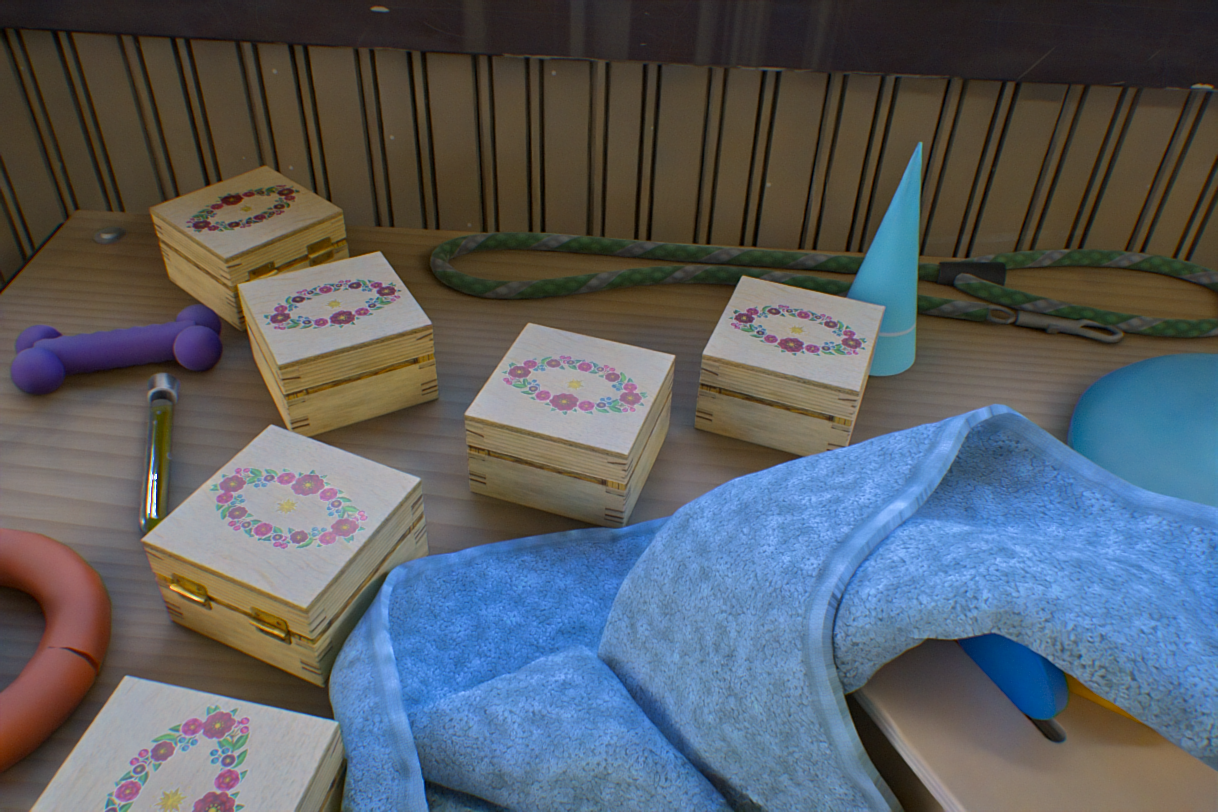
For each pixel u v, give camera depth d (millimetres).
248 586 427
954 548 318
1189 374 612
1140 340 678
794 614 333
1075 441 580
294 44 715
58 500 534
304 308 580
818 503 374
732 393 570
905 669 337
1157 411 584
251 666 460
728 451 580
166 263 683
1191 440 565
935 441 380
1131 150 753
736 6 682
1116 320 677
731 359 557
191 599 454
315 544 445
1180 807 303
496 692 406
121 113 771
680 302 694
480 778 387
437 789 410
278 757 367
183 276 673
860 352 566
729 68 729
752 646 348
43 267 699
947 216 793
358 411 583
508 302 687
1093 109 735
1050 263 738
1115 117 740
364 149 780
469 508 539
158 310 666
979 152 759
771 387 557
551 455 512
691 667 382
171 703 383
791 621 333
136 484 545
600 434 506
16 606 481
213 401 598
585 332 663
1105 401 593
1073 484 382
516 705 400
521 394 528
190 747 369
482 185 807
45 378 584
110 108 769
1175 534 352
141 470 553
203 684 452
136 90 761
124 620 477
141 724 376
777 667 337
